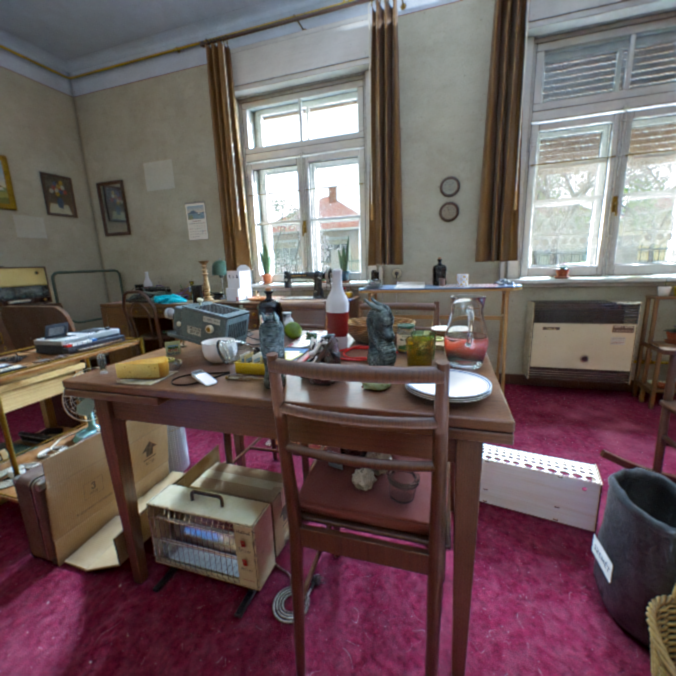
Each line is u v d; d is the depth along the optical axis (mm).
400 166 2665
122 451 1111
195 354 1264
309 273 2945
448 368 623
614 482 1029
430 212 2872
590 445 1973
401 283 3064
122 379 1007
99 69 3471
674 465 1761
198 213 3519
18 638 1047
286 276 3013
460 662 877
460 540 799
